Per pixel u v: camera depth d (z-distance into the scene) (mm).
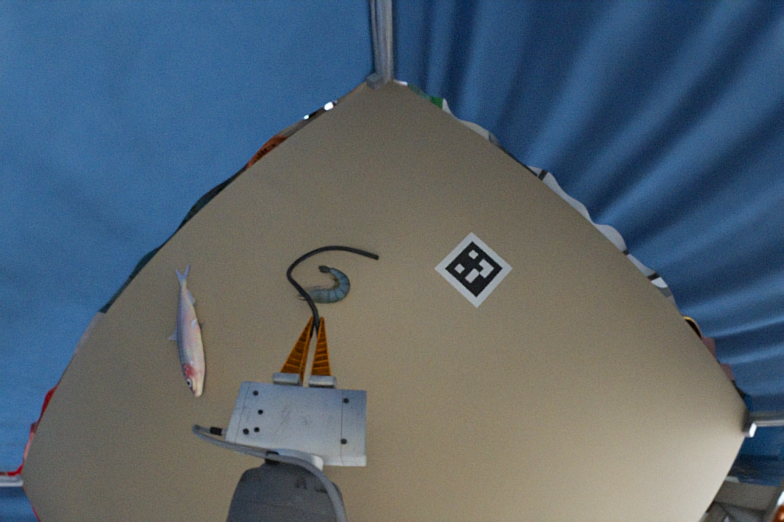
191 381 377
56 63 153
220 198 536
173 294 464
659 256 439
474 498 352
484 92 516
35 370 293
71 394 363
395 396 414
